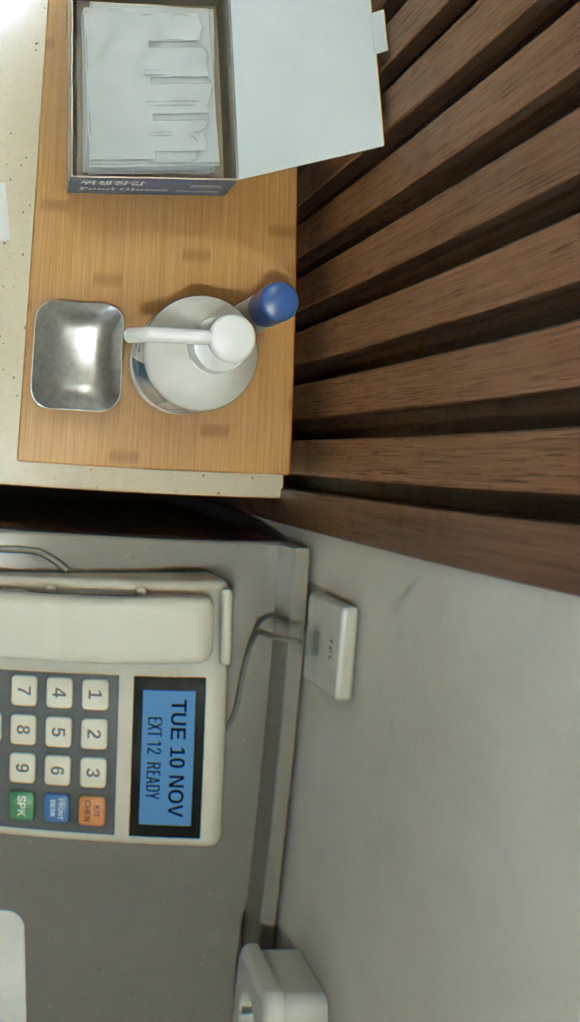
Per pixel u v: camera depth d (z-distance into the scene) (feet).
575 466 1.194
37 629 2.161
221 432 2.332
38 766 2.180
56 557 2.424
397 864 1.499
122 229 2.453
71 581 2.286
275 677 2.284
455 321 1.668
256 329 2.251
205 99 2.418
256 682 2.338
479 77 1.723
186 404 2.050
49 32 2.579
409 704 1.592
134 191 2.446
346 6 2.163
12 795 2.162
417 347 1.926
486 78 1.582
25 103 2.850
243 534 2.650
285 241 2.444
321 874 1.844
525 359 1.373
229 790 2.268
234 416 2.341
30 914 2.189
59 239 2.448
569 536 1.158
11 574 2.338
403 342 1.996
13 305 2.711
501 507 1.484
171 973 2.142
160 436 2.331
